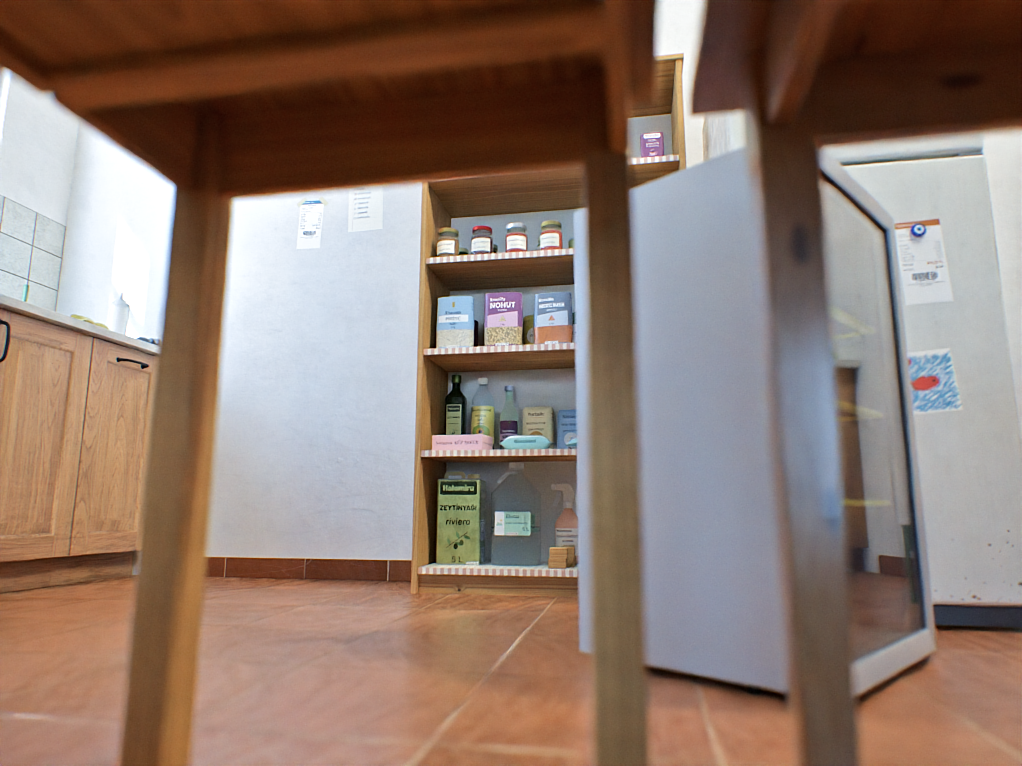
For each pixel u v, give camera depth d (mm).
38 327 2178
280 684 1039
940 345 1590
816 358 597
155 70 565
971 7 596
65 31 539
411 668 1142
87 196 3005
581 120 723
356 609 1786
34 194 2843
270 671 1120
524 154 729
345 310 2683
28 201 2814
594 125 701
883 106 649
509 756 743
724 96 726
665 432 1133
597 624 618
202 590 740
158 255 2885
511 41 528
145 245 2906
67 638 1392
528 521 2165
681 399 1119
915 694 991
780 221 622
